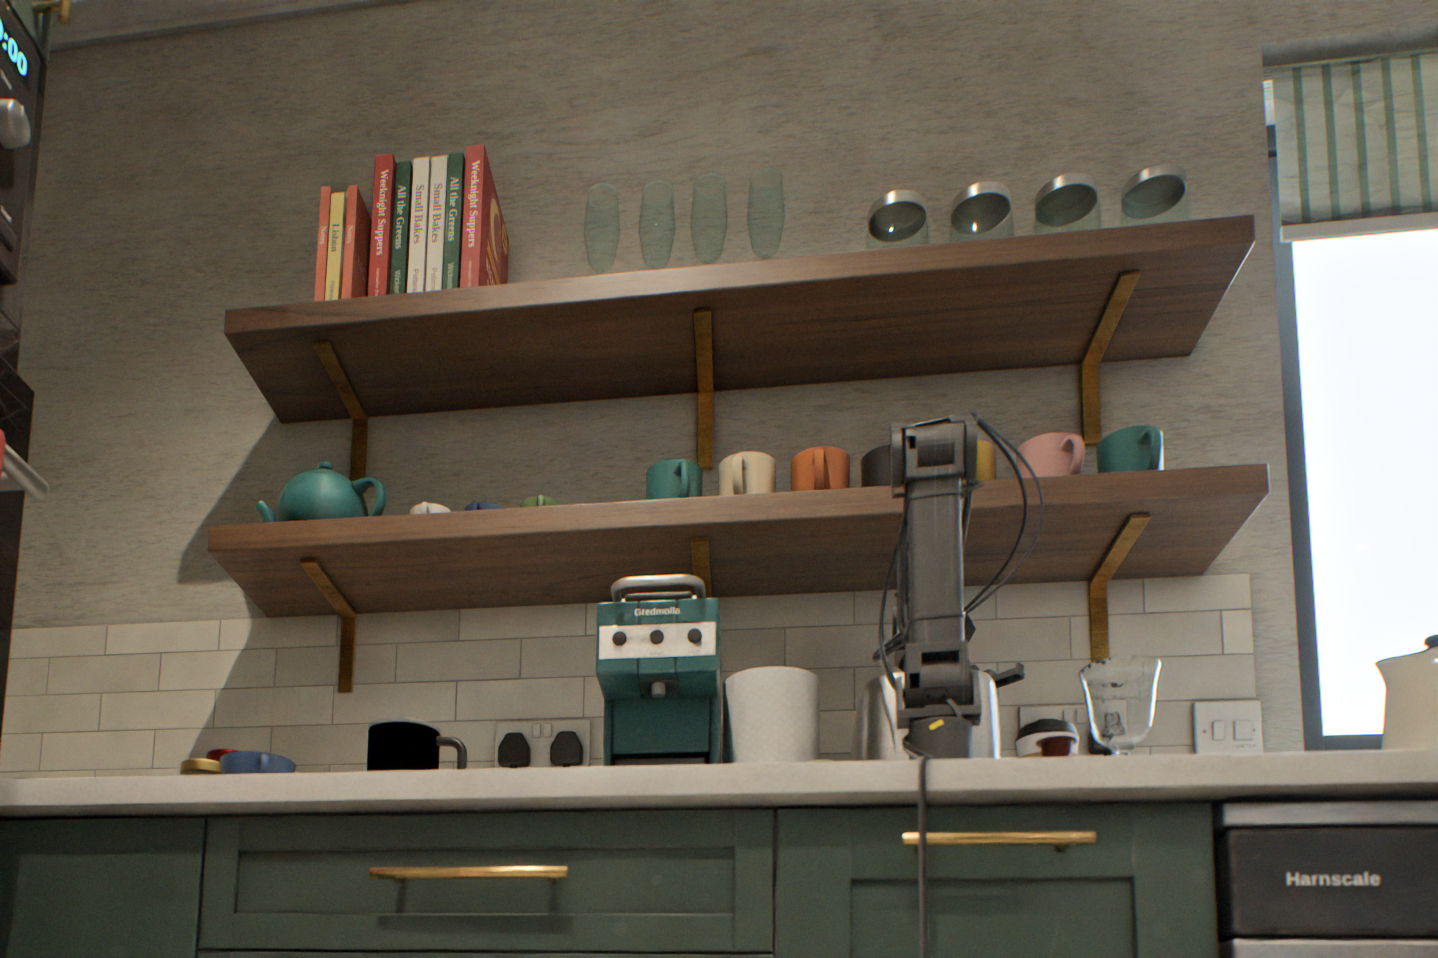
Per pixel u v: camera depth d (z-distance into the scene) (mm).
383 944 1254
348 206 1833
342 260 1825
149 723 1981
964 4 1923
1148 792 1123
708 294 1681
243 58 2148
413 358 1842
